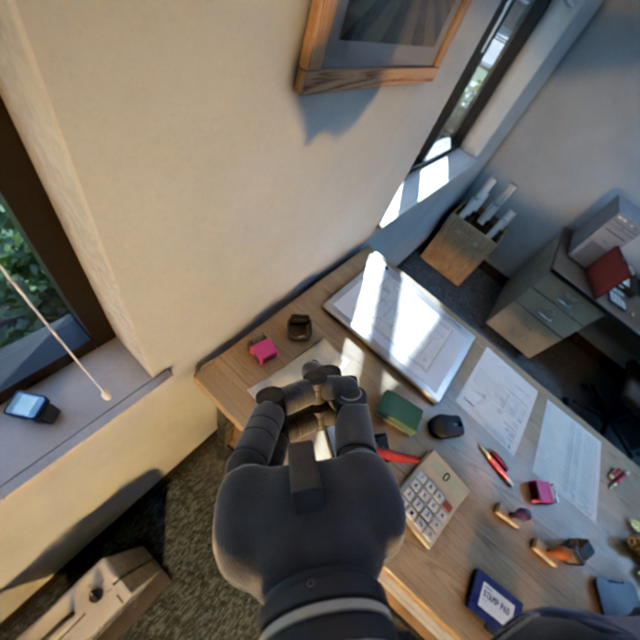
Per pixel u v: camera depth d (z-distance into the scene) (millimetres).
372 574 136
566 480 797
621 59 1631
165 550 1148
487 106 1634
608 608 622
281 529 141
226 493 164
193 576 1127
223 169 372
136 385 573
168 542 1165
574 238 2050
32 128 247
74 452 496
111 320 542
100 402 539
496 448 795
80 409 523
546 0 1251
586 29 1652
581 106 1846
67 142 225
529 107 2015
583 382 2405
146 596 1042
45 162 276
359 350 850
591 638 107
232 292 613
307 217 642
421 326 936
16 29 166
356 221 904
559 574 651
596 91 1766
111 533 1128
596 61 1698
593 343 2561
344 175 637
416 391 827
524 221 2422
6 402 494
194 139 311
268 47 300
